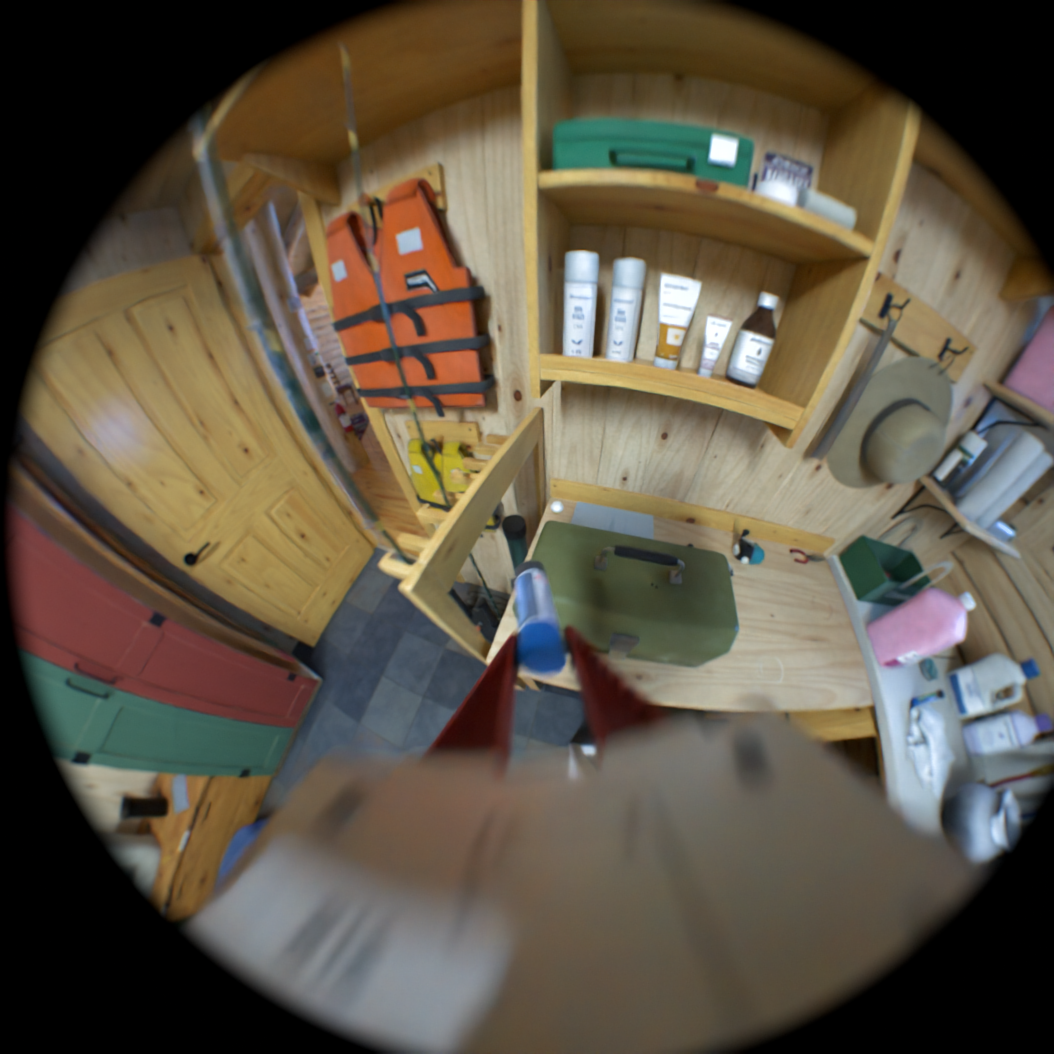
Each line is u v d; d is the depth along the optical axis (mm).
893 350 224
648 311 377
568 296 308
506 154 187
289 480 950
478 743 63
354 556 1498
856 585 532
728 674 434
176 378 306
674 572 391
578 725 1038
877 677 357
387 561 306
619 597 371
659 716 63
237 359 518
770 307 261
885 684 334
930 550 458
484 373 552
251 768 472
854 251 103
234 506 673
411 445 685
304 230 1384
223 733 411
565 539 446
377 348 437
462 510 334
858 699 334
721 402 310
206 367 405
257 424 715
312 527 1142
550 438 658
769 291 275
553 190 164
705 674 440
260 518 814
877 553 552
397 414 698
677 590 377
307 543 1117
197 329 309
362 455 2460
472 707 81
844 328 168
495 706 82
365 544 1592
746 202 118
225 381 504
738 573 608
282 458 884
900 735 237
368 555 1633
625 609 357
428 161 187
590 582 388
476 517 378
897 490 408
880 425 306
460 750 64
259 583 823
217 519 597
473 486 367
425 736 951
